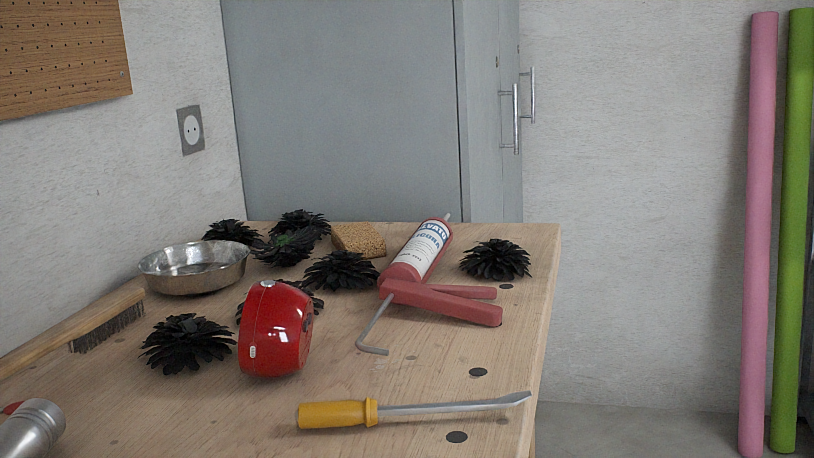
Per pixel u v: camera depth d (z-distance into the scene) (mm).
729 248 2179
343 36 1313
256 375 744
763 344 2033
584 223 2261
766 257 2005
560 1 2100
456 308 862
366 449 627
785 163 1989
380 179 1371
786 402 2062
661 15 2048
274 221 1357
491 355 782
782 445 2083
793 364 2045
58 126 952
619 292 2295
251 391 738
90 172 1012
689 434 2219
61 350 862
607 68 2120
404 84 1311
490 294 914
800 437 2169
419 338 834
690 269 2224
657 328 2298
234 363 801
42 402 650
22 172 893
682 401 2345
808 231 2114
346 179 1387
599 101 2151
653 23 2059
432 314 897
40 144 921
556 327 2376
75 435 678
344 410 650
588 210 2247
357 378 751
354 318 900
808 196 2088
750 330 2034
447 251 1127
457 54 1276
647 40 2075
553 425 2312
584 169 2216
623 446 2180
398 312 909
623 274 2276
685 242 2205
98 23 992
